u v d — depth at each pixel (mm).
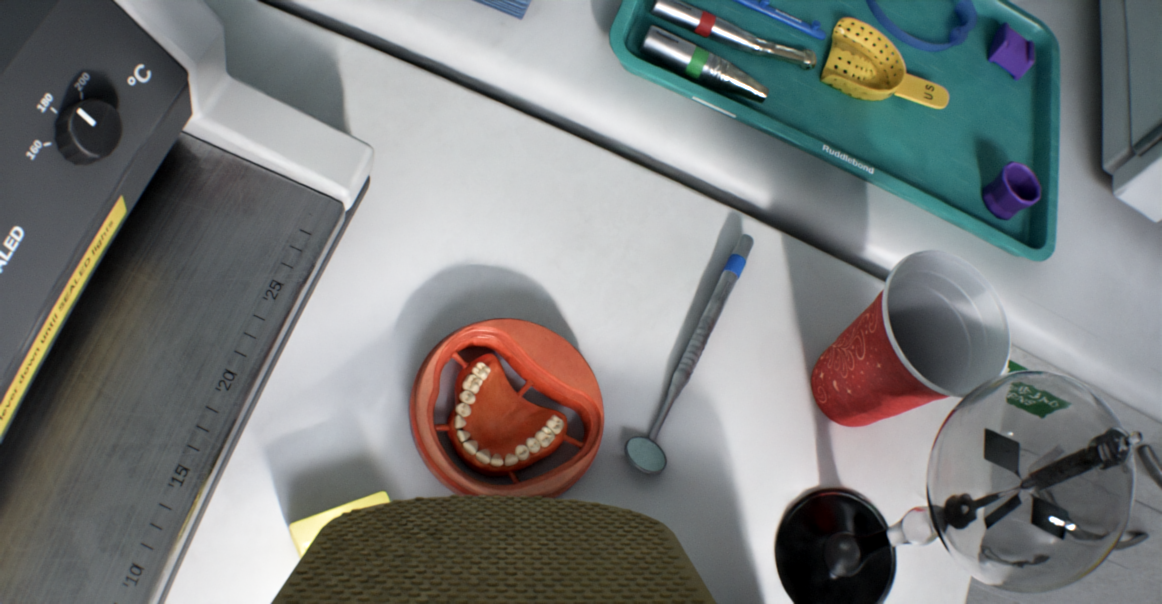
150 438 420
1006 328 496
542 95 613
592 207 584
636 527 272
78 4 385
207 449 425
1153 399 661
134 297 442
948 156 676
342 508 452
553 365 511
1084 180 717
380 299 527
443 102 585
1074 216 698
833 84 661
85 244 396
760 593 519
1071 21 797
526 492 481
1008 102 719
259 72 560
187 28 431
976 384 489
